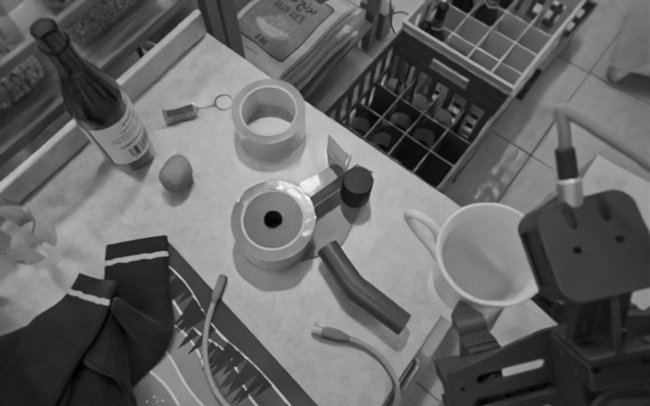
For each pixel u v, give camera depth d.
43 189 0.674
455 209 0.659
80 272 0.630
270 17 1.381
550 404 0.280
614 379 0.238
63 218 0.658
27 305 0.614
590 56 1.703
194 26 0.739
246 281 0.623
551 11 1.780
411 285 0.620
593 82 1.665
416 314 0.606
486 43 1.320
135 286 0.611
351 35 1.512
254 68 0.749
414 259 0.633
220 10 0.906
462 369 0.271
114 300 0.568
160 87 0.737
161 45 0.710
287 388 0.572
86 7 0.646
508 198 1.506
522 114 1.619
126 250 0.631
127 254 0.628
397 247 0.639
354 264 0.631
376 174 0.679
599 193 0.229
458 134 1.278
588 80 1.668
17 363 0.555
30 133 0.693
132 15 0.764
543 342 0.270
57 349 0.550
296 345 0.593
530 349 0.270
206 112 0.720
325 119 0.714
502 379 0.275
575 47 1.719
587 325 0.242
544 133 1.591
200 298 0.612
